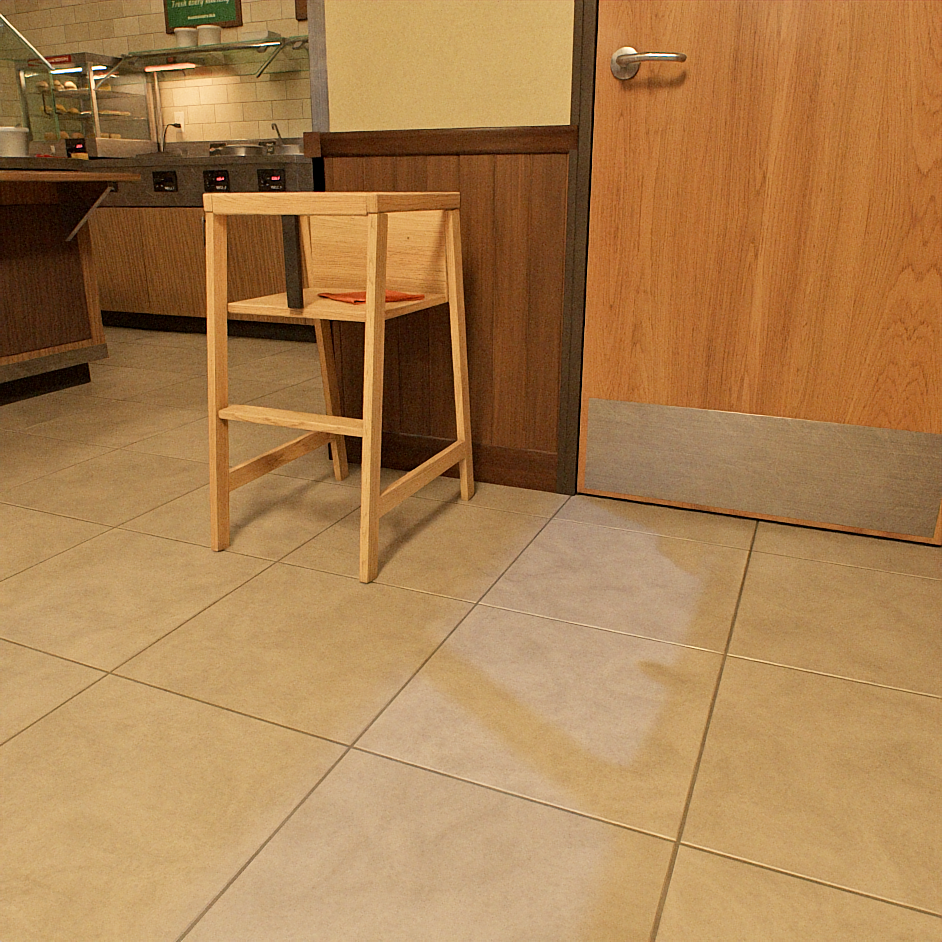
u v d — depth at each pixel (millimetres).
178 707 1221
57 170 3041
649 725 1184
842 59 1557
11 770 1082
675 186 1752
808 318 1727
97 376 3387
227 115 4630
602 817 1008
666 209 1774
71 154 4356
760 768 1093
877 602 1536
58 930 844
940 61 1495
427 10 1850
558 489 2079
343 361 2226
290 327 4145
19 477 2195
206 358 3742
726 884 908
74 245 3032
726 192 1715
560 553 1745
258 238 3976
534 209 1890
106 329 4531
